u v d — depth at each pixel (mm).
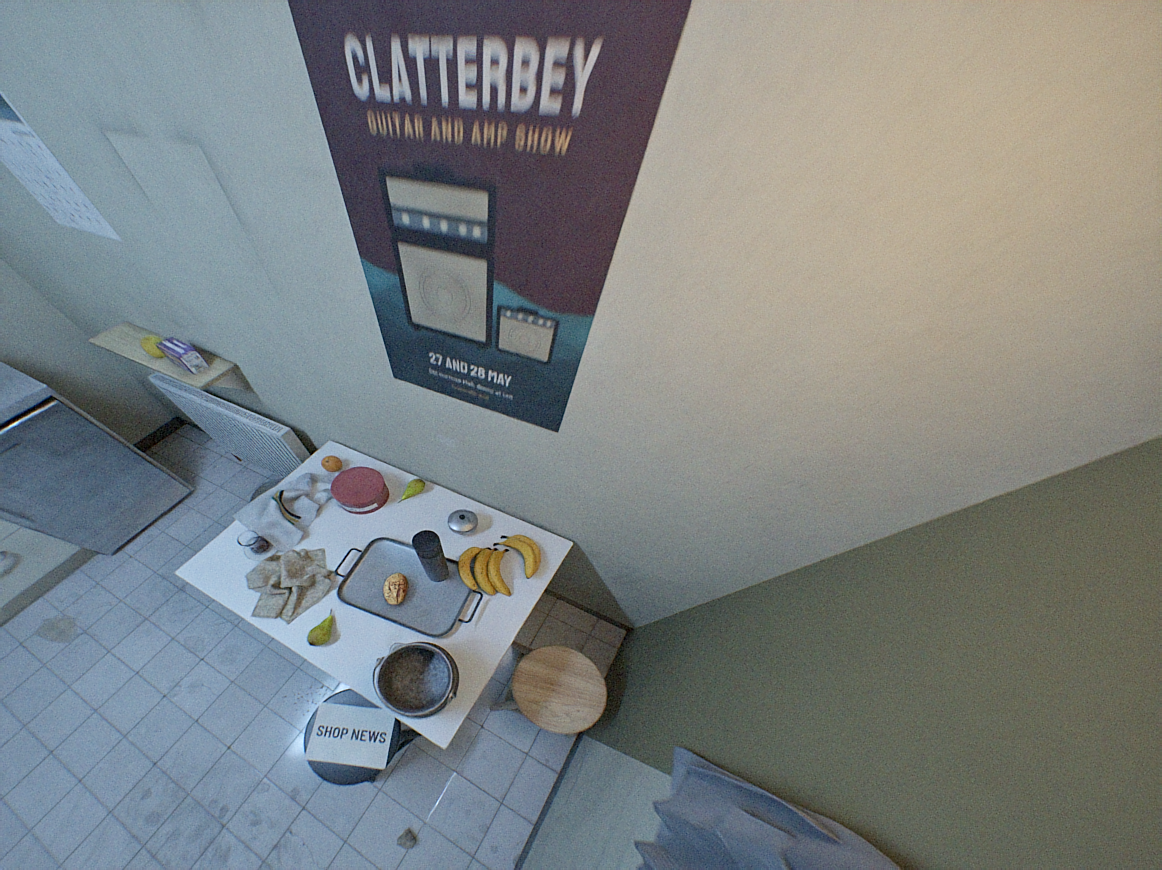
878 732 449
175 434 2519
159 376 1675
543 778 1425
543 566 1129
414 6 366
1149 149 255
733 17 289
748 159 346
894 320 389
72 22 550
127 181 784
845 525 635
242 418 1503
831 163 325
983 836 321
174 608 1857
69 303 1627
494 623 1044
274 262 774
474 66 381
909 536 572
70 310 1703
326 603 1097
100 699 1646
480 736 1507
